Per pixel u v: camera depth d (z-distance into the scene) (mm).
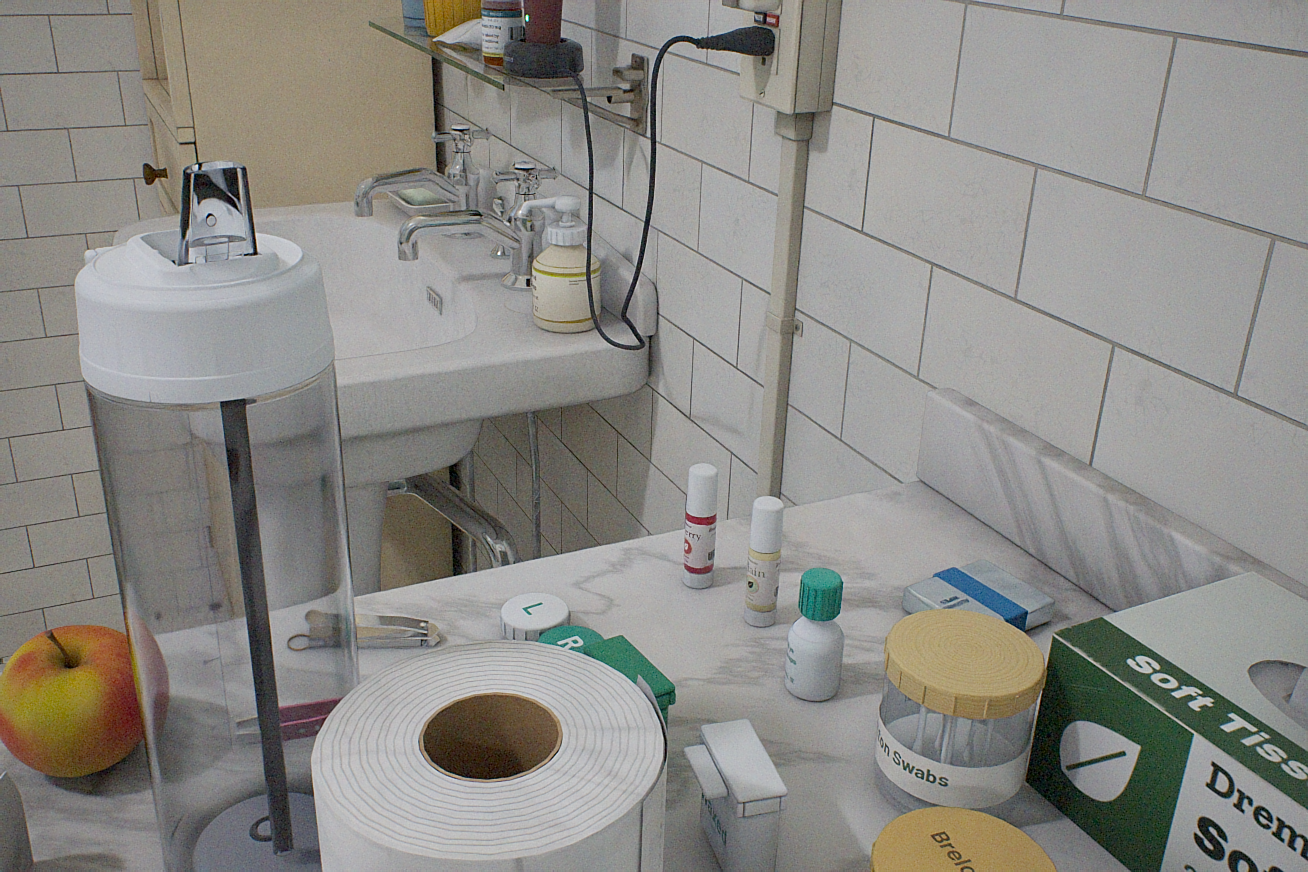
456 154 1390
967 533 734
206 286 367
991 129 714
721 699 582
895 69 784
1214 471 611
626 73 1082
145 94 1802
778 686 592
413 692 412
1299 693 468
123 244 403
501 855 347
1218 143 581
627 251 1189
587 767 380
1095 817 501
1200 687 473
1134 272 637
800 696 582
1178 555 614
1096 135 645
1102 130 641
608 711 406
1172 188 608
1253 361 582
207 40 1476
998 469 723
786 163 891
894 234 810
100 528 2056
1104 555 658
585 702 410
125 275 375
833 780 533
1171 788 463
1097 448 678
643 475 1238
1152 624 512
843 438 902
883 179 812
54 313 1899
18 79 1761
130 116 1839
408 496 1821
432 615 640
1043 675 494
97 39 1783
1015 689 481
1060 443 703
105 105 1819
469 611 644
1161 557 623
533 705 409
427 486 1381
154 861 481
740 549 709
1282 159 553
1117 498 647
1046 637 637
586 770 379
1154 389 637
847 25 821
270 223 1473
